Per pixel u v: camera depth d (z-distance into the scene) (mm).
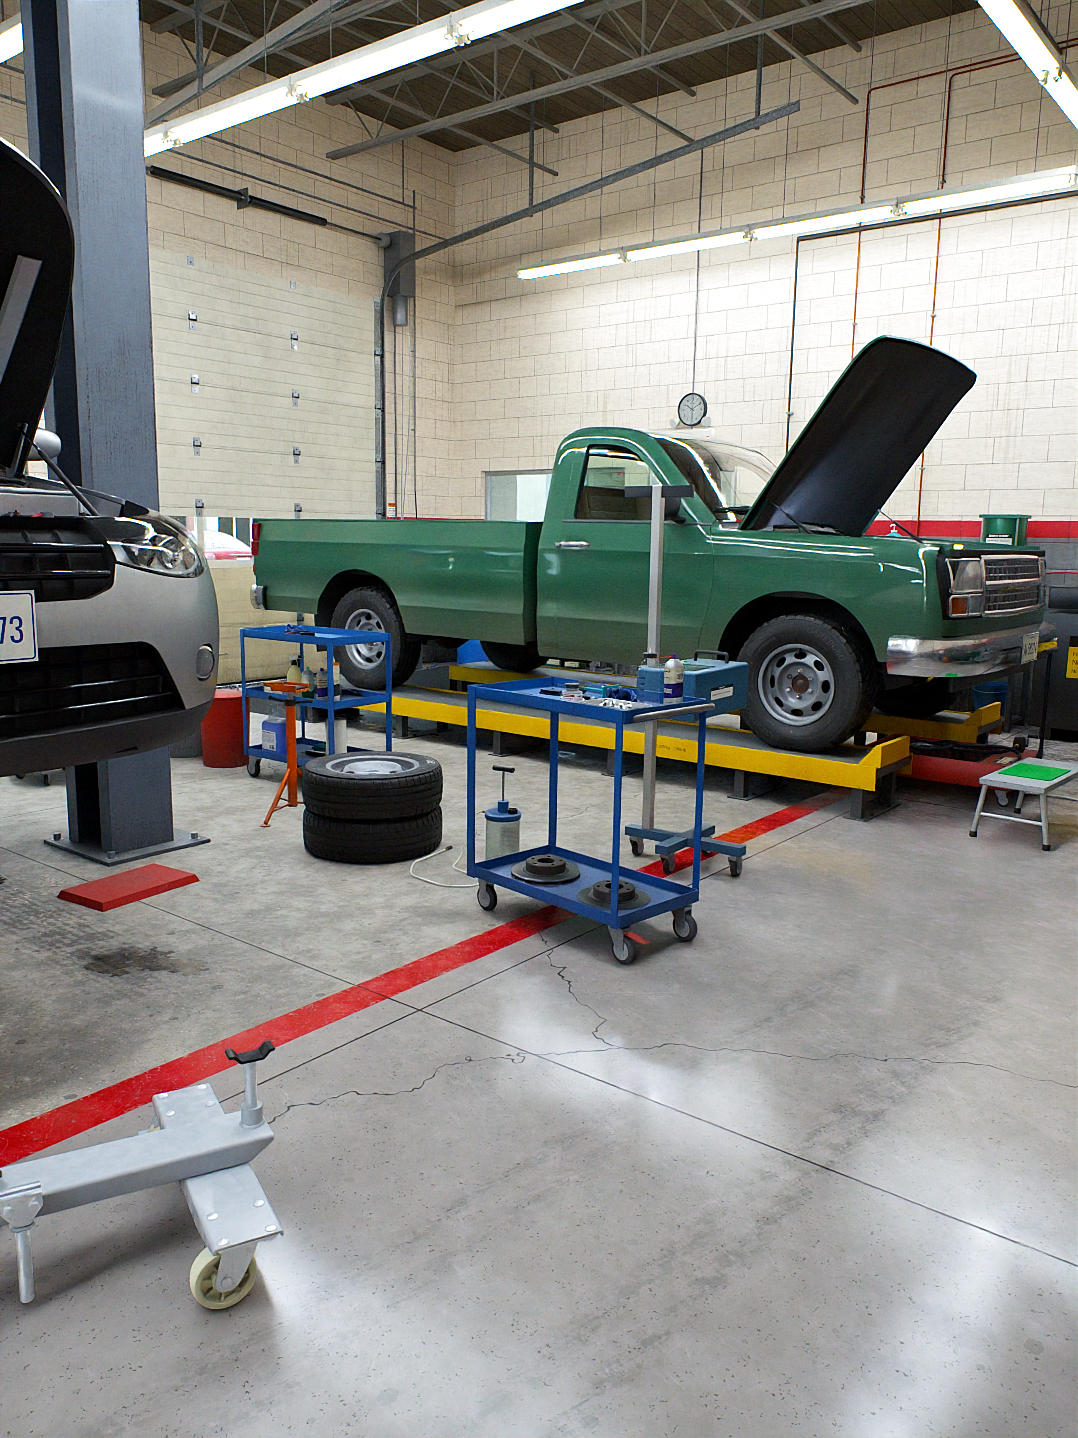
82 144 4213
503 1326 1943
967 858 4890
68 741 2511
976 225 8430
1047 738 7922
